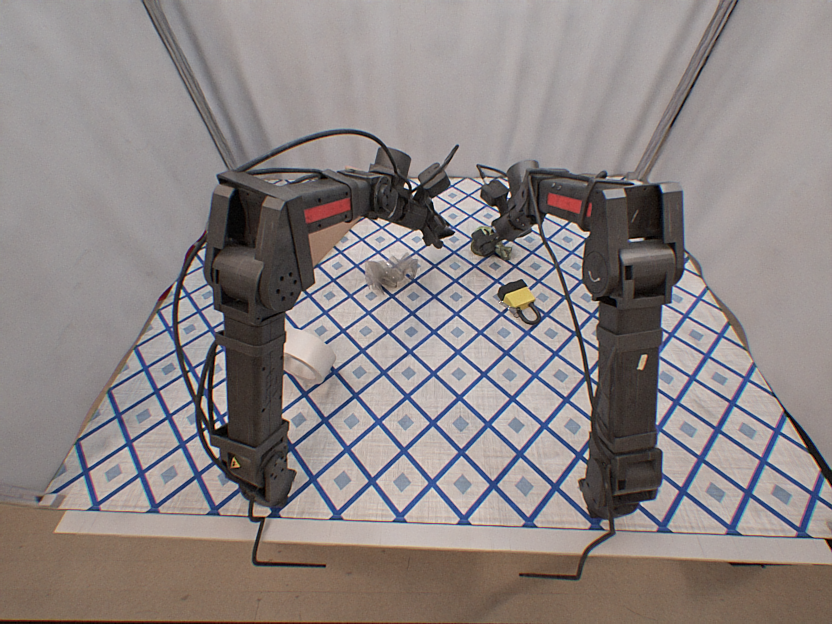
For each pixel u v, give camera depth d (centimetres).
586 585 116.2
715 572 117.2
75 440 151.6
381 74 84.8
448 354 68.3
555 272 80.6
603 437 43.7
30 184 54.0
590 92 86.4
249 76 85.7
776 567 117.4
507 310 74.4
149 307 76.7
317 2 75.0
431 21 76.1
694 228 81.3
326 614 113.8
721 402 60.7
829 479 89.1
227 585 119.2
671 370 64.7
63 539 129.1
